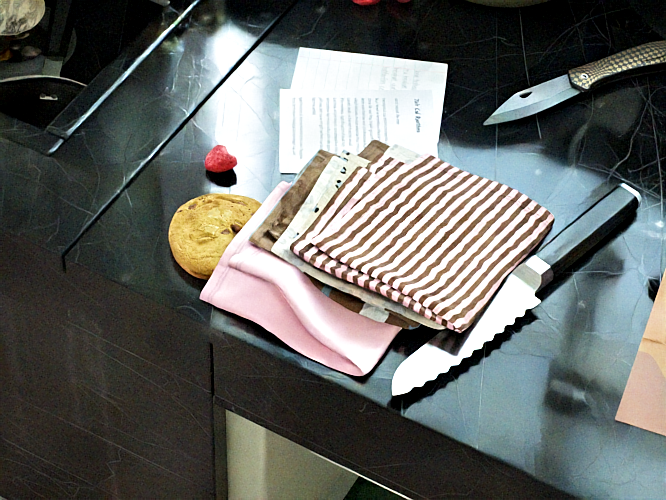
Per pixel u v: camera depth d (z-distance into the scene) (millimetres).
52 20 1562
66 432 1363
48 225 1209
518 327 1159
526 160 1266
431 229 1196
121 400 1284
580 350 1147
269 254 1164
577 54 1347
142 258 1191
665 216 1232
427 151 1268
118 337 1227
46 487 1447
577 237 1194
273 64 1329
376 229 1192
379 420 1123
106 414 1310
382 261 1170
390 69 1328
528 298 1164
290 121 1284
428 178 1238
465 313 1137
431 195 1221
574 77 1312
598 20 1376
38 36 1711
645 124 1296
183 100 1299
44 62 1545
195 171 1249
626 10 1385
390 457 1149
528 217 1214
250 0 1379
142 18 1714
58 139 1269
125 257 1191
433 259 1176
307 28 1358
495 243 1192
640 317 1168
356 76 1321
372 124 1285
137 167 1250
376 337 1141
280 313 1145
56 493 1444
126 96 1300
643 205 1239
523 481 1086
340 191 1207
